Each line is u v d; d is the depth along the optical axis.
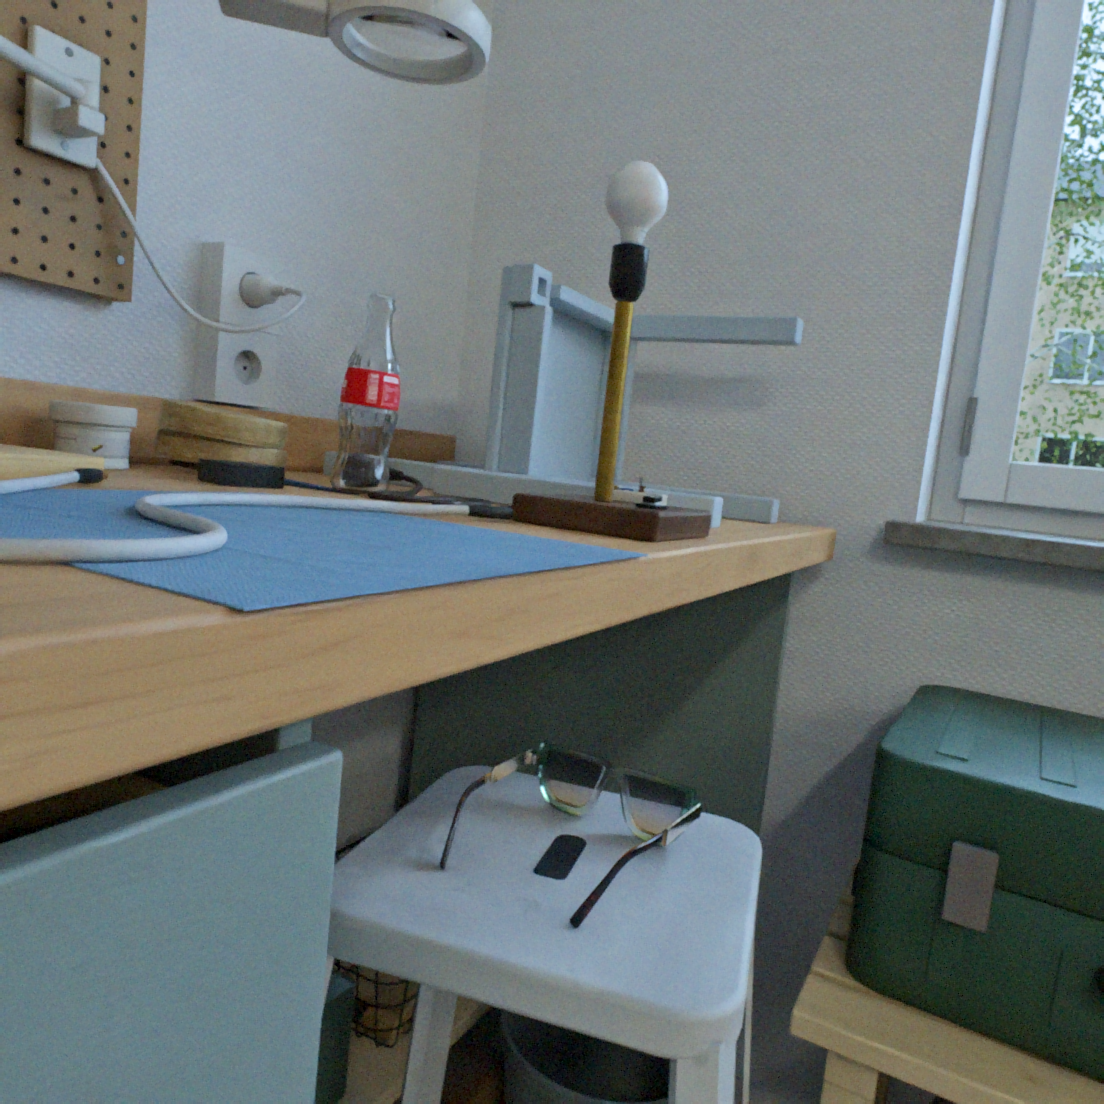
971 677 1.021
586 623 0.432
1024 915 0.660
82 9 0.749
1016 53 1.127
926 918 0.697
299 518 0.477
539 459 0.987
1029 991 0.660
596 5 1.224
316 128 1.034
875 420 1.063
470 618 0.335
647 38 1.189
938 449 1.189
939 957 0.691
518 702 1.242
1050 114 1.091
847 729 1.094
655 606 0.518
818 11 1.076
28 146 0.720
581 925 0.507
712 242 1.155
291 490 0.706
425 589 0.306
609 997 0.447
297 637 0.252
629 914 0.526
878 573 1.068
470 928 0.492
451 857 0.574
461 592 0.326
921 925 0.699
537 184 1.283
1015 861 0.662
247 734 0.241
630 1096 1.122
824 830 1.113
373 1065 0.949
